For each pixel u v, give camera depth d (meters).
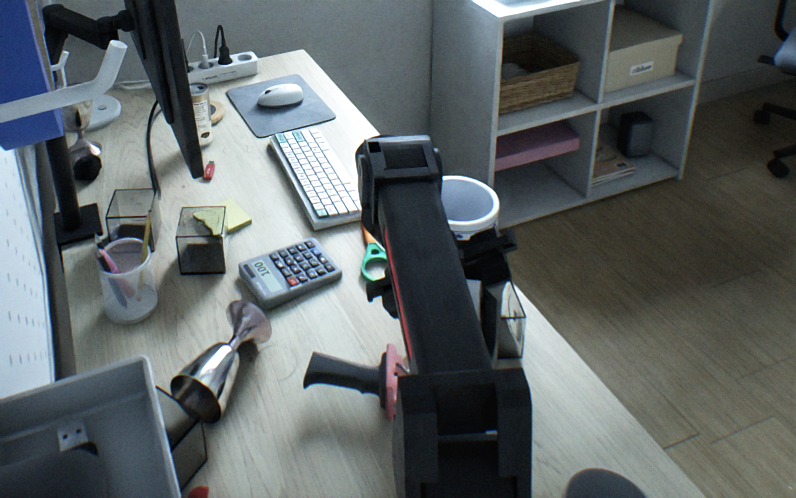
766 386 1.810
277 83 1.819
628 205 2.446
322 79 1.833
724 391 1.804
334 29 2.302
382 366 0.995
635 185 2.488
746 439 1.690
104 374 0.351
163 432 0.319
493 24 2.072
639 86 2.379
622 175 2.516
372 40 2.363
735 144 2.723
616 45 2.325
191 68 1.853
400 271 0.584
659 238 2.298
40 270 0.818
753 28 2.946
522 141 2.363
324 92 1.774
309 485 0.904
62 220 1.348
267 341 1.107
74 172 1.503
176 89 1.062
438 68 2.419
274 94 1.707
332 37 2.310
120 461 0.332
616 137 2.735
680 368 1.869
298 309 1.160
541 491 0.882
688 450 1.674
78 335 1.137
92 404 0.355
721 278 2.135
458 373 0.503
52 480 0.106
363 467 0.921
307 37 2.280
